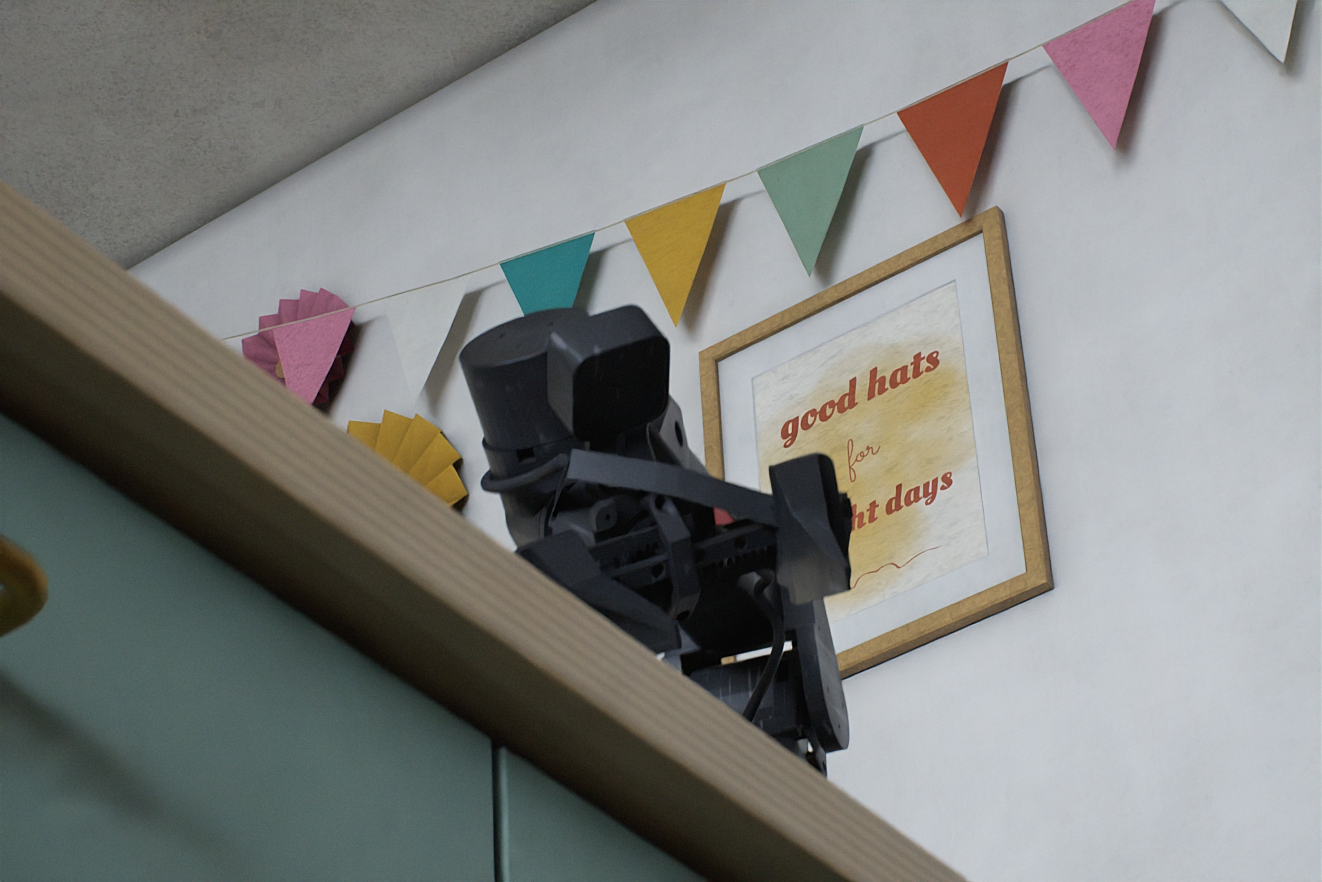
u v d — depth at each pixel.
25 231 0.833
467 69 4.813
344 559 0.914
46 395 0.850
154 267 5.082
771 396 4.094
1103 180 3.938
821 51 4.363
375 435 4.536
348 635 0.944
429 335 4.497
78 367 0.842
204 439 0.868
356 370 4.646
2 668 0.806
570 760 1.003
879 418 3.963
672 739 1.009
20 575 0.763
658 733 1.003
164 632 0.867
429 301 4.540
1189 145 3.879
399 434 4.497
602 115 4.581
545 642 0.969
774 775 1.054
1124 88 3.917
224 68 4.782
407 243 4.714
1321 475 3.531
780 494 1.404
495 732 0.989
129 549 0.869
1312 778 3.353
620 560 1.415
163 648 0.864
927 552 3.813
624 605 1.336
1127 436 3.725
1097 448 3.744
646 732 0.997
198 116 4.859
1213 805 3.413
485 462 4.381
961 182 4.006
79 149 4.901
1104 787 3.511
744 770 1.039
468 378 1.462
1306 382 3.604
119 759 0.830
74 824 0.805
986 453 3.828
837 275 4.140
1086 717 3.571
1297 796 3.354
